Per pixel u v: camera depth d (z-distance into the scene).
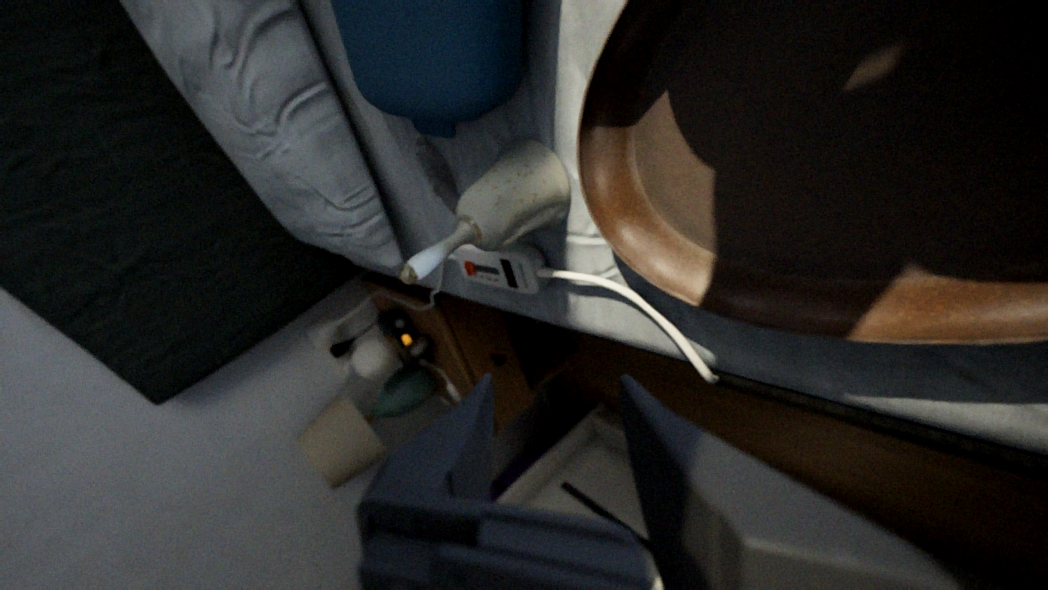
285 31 0.427
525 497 1.402
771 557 0.076
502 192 0.306
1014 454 0.756
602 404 1.479
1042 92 0.164
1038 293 0.184
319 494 1.276
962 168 0.182
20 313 0.818
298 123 0.461
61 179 0.729
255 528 1.198
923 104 0.178
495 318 0.883
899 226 0.200
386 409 1.096
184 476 1.053
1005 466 0.777
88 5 0.699
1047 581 0.867
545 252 0.379
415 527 0.094
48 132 0.710
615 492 1.324
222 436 1.068
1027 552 0.853
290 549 1.282
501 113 0.324
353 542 1.405
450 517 0.089
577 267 0.359
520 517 0.085
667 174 0.250
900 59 0.176
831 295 0.226
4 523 0.912
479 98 0.271
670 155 0.243
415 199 0.512
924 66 0.174
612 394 1.413
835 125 0.194
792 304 0.235
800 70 0.192
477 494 0.130
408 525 0.094
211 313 0.896
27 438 0.882
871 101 0.185
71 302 0.784
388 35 0.297
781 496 0.086
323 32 0.461
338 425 1.011
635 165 0.259
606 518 1.562
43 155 0.713
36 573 0.968
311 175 0.493
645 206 0.268
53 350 0.855
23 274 0.747
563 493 1.387
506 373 0.953
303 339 1.098
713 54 0.207
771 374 0.292
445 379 1.034
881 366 0.244
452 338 0.834
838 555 0.074
